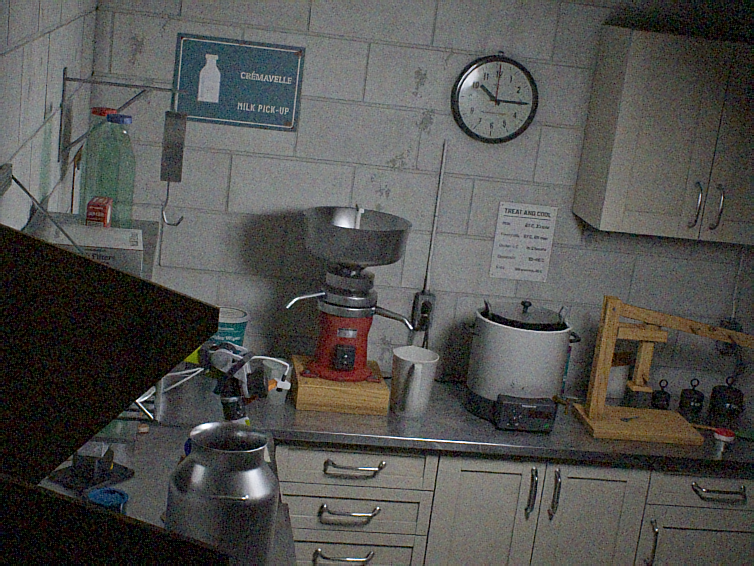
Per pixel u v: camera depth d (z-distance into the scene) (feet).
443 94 13.221
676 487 12.626
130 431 8.000
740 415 13.936
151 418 6.208
